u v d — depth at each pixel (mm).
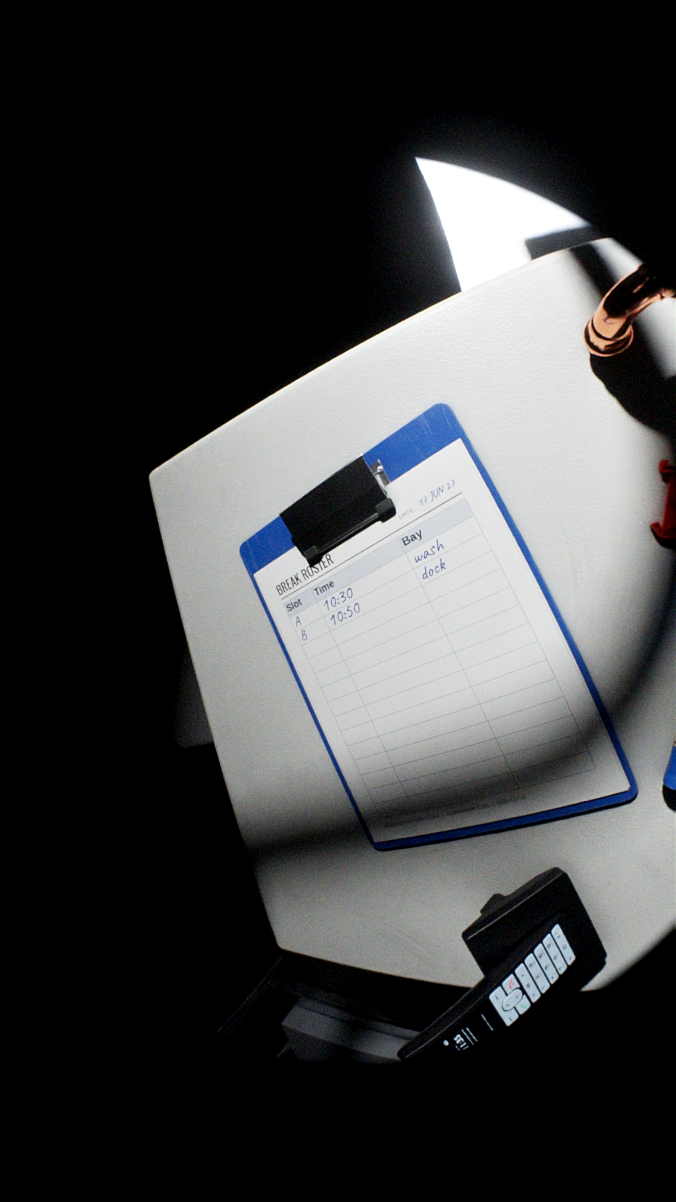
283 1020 1244
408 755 330
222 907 1656
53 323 1604
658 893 251
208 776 1566
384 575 321
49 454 1874
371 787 350
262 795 421
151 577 1580
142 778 1794
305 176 832
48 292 1411
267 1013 1650
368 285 1028
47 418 1232
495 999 223
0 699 2559
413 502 303
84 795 2113
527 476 268
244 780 431
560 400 251
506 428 270
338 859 384
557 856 286
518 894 273
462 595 294
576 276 232
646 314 217
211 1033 1113
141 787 1810
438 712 313
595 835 271
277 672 391
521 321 255
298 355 1156
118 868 2060
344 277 1056
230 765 438
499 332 262
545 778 281
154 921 1973
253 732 415
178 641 1017
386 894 363
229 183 799
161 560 1495
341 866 384
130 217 808
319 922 408
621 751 256
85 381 1438
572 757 270
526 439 265
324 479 341
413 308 982
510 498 275
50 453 1869
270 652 392
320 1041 1150
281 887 427
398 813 341
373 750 345
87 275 1409
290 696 387
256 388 1240
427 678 314
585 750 266
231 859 1574
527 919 260
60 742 1725
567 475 256
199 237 957
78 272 1369
